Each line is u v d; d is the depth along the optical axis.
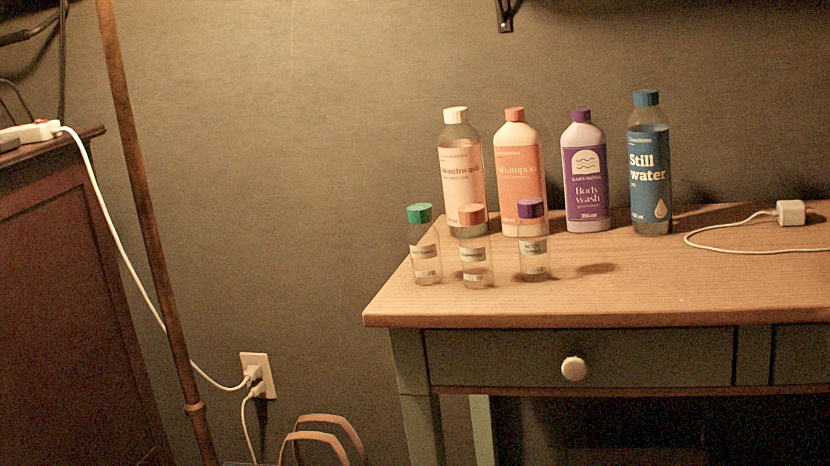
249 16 1.348
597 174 1.100
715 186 1.191
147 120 1.490
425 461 1.046
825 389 0.836
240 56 1.380
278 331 1.557
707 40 1.120
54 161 1.219
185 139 1.476
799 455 1.289
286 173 1.430
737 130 1.150
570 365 0.898
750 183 1.170
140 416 1.421
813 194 1.140
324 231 1.445
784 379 0.847
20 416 1.116
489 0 1.209
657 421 1.359
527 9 1.195
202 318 1.610
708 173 1.188
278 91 1.380
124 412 1.375
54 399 1.196
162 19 1.405
